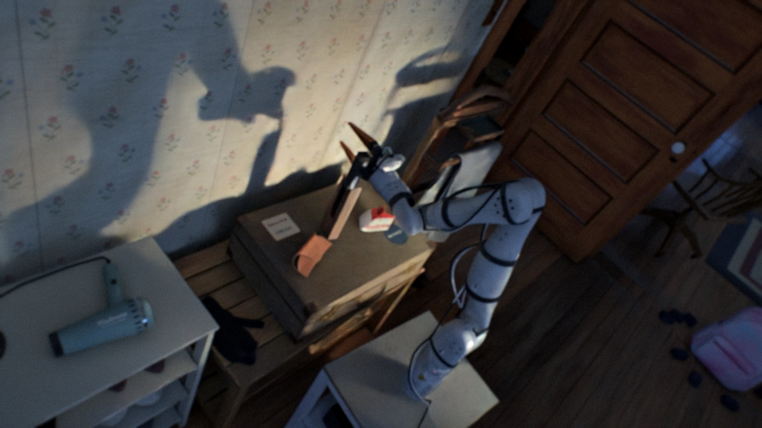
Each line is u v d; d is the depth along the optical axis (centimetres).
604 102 276.7
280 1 120.0
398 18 157.3
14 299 117.2
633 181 279.8
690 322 319.5
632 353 283.5
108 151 116.9
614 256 341.4
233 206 169.1
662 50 251.5
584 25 271.1
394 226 182.5
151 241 140.5
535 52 297.0
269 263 152.6
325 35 139.5
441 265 272.4
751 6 225.0
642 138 270.4
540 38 292.6
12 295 117.6
